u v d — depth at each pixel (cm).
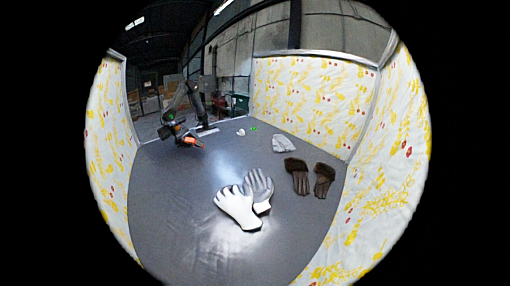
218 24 239.2
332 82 53.2
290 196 38.9
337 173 50.4
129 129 39.4
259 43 173.2
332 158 63.3
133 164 35.6
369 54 56.2
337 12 49.1
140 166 36.9
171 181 36.7
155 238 13.2
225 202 28.3
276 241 23.0
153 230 15.3
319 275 6.5
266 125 103.6
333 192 39.2
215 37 279.5
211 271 11.5
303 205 34.9
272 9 113.0
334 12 52.5
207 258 15.2
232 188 36.3
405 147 6.8
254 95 111.9
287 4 89.4
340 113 55.9
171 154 52.1
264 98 102.7
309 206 34.2
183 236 19.1
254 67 97.3
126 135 34.3
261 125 102.5
